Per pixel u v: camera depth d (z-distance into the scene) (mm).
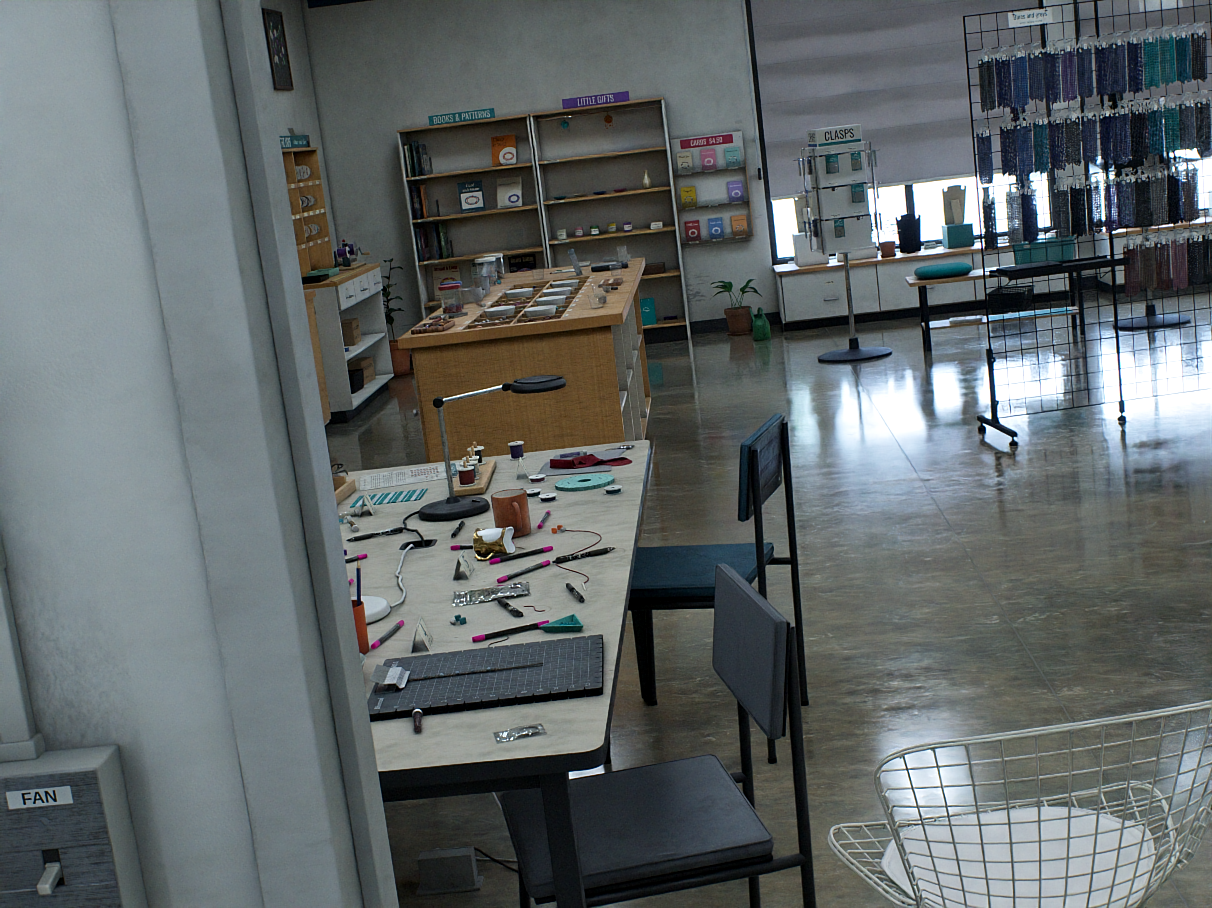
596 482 4187
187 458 999
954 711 4418
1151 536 5838
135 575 1028
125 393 1006
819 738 4345
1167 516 6071
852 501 6895
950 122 12635
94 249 990
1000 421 8165
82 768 1008
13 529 1026
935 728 4316
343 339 11408
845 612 5398
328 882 1047
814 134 10503
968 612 5241
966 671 4711
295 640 1017
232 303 979
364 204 12947
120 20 951
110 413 1009
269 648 1019
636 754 4391
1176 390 8397
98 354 1002
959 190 12461
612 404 6744
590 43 12622
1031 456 7317
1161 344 9842
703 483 7591
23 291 997
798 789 2684
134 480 1016
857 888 3489
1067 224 7549
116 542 1024
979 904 2497
